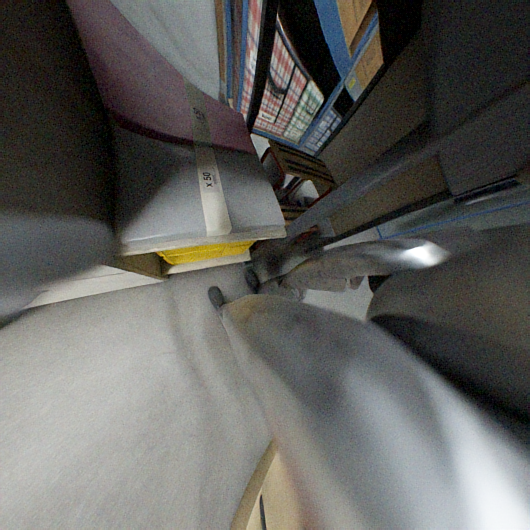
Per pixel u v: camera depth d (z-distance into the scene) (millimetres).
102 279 242
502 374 55
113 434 398
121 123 240
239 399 555
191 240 264
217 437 487
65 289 251
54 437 373
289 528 511
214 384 534
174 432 442
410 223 1638
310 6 962
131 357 440
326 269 253
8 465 359
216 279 682
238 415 534
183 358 516
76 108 200
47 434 371
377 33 929
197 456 456
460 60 79
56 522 369
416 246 135
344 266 214
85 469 381
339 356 56
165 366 478
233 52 968
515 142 181
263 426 565
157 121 262
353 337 63
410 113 406
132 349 447
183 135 283
